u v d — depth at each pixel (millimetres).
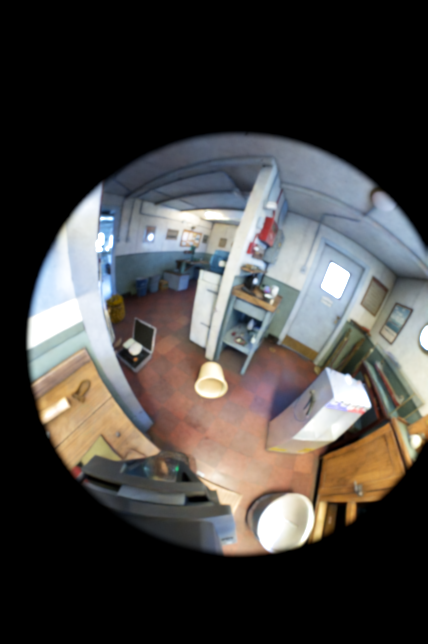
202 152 321
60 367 143
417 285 524
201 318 1566
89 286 187
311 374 2004
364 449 474
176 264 3236
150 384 1132
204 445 869
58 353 140
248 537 263
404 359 673
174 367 1407
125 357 1214
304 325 2107
